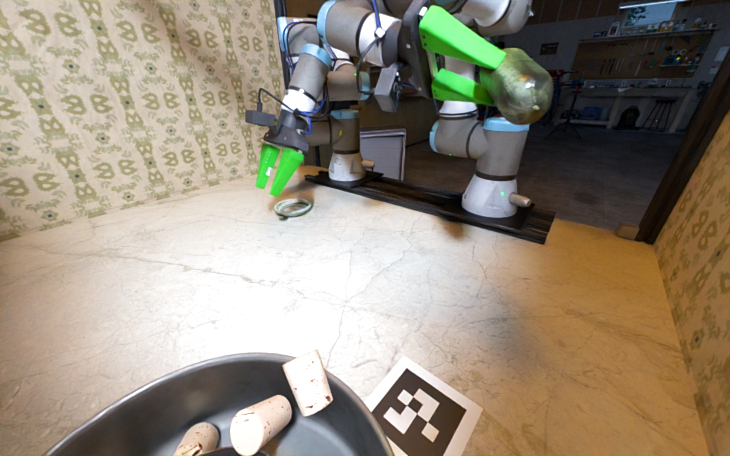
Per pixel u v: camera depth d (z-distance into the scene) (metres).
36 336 0.381
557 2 7.037
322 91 0.635
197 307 0.426
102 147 0.707
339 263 0.526
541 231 0.627
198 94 0.841
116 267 0.525
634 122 6.808
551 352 0.346
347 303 0.429
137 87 0.727
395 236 0.616
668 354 0.342
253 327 0.389
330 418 0.255
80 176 0.690
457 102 0.630
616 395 0.298
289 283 0.475
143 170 0.787
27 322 0.404
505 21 0.485
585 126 7.300
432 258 0.536
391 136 2.581
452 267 0.509
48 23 0.587
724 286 0.309
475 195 0.646
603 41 6.790
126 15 0.674
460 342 0.362
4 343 0.371
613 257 0.531
